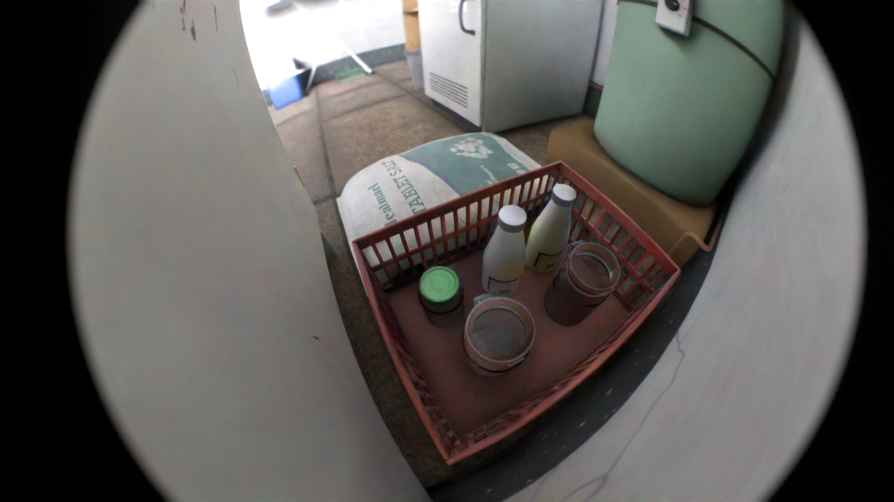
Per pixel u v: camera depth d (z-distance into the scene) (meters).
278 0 0.764
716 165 0.336
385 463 0.162
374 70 1.717
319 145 0.863
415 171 0.523
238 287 0.113
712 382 0.085
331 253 0.495
